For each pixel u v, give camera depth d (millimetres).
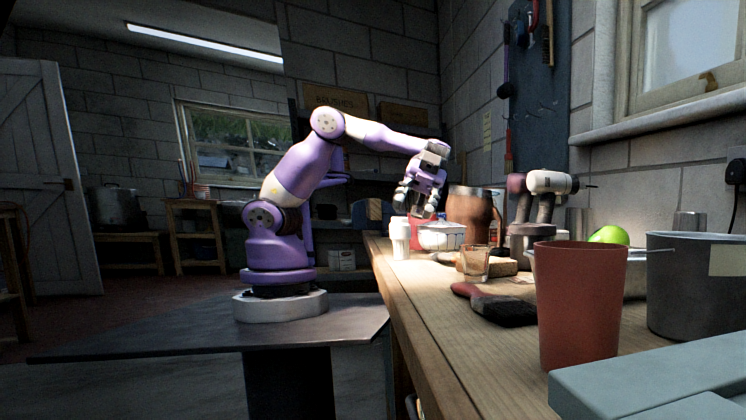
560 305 286
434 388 276
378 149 834
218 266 5410
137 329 741
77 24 4258
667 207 1024
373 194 3099
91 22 4188
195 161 5225
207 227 5296
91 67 4633
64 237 3662
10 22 4143
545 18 1512
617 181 1205
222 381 2182
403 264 817
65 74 4546
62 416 1821
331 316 864
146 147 4928
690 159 946
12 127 3412
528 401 263
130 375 2230
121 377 2204
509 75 1868
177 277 4743
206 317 824
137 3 3691
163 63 4899
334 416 942
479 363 323
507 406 255
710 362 214
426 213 663
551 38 1420
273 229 807
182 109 5098
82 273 3738
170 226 4710
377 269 807
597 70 1292
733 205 849
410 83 3114
